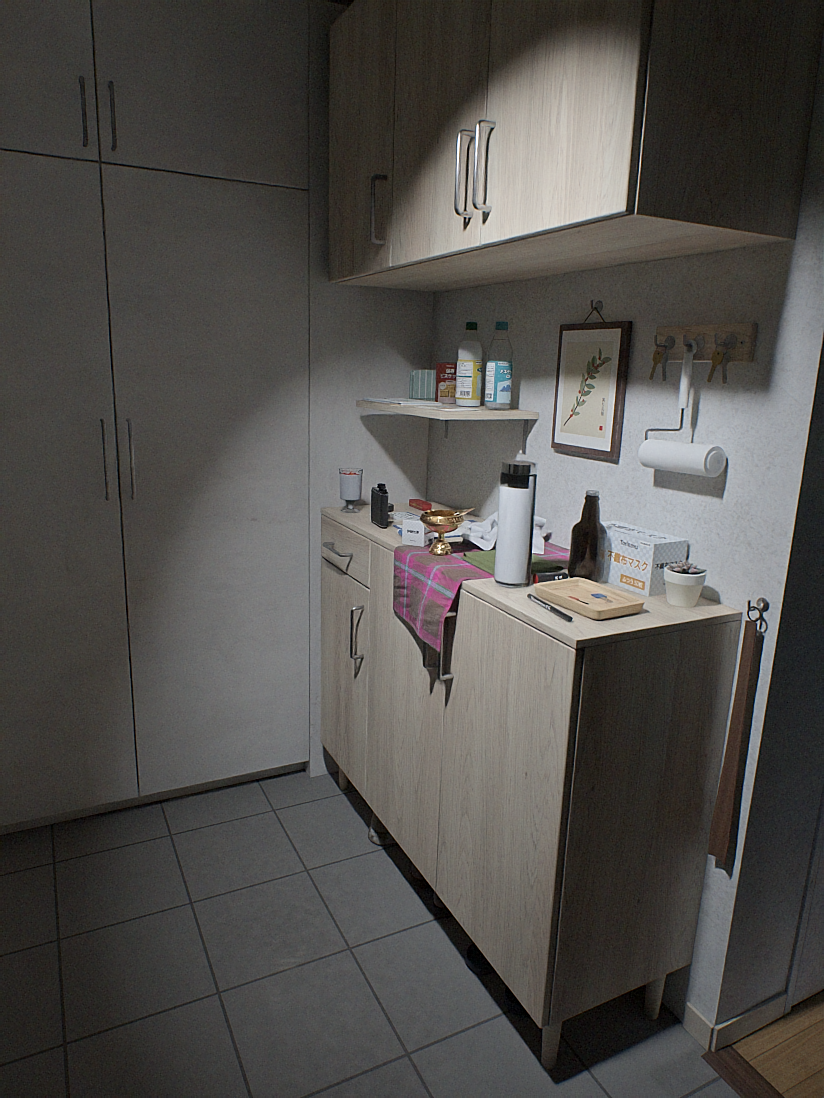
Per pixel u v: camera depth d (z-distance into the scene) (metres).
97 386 1.869
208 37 1.804
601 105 1.039
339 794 2.317
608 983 1.388
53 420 1.841
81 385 1.852
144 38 1.745
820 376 1.164
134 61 1.746
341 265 1.923
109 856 1.993
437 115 1.436
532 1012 1.350
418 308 2.209
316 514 2.211
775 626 1.263
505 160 1.251
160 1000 1.547
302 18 1.888
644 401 1.492
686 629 1.264
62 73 1.689
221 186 1.893
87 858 1.982
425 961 1.673
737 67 1.047
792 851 1.437
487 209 1.296
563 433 1.701
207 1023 1.497
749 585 1.304
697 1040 1.487
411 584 1.633
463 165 1.368
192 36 1.788
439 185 1.451
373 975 1.630
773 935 1.476
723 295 1.303
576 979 1.343
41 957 1.648
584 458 1.670
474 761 1.468
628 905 1.361
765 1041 1.492
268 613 2.214
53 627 1.951
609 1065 1.431
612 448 1.562
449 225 1.430
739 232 1.128
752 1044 1.484
